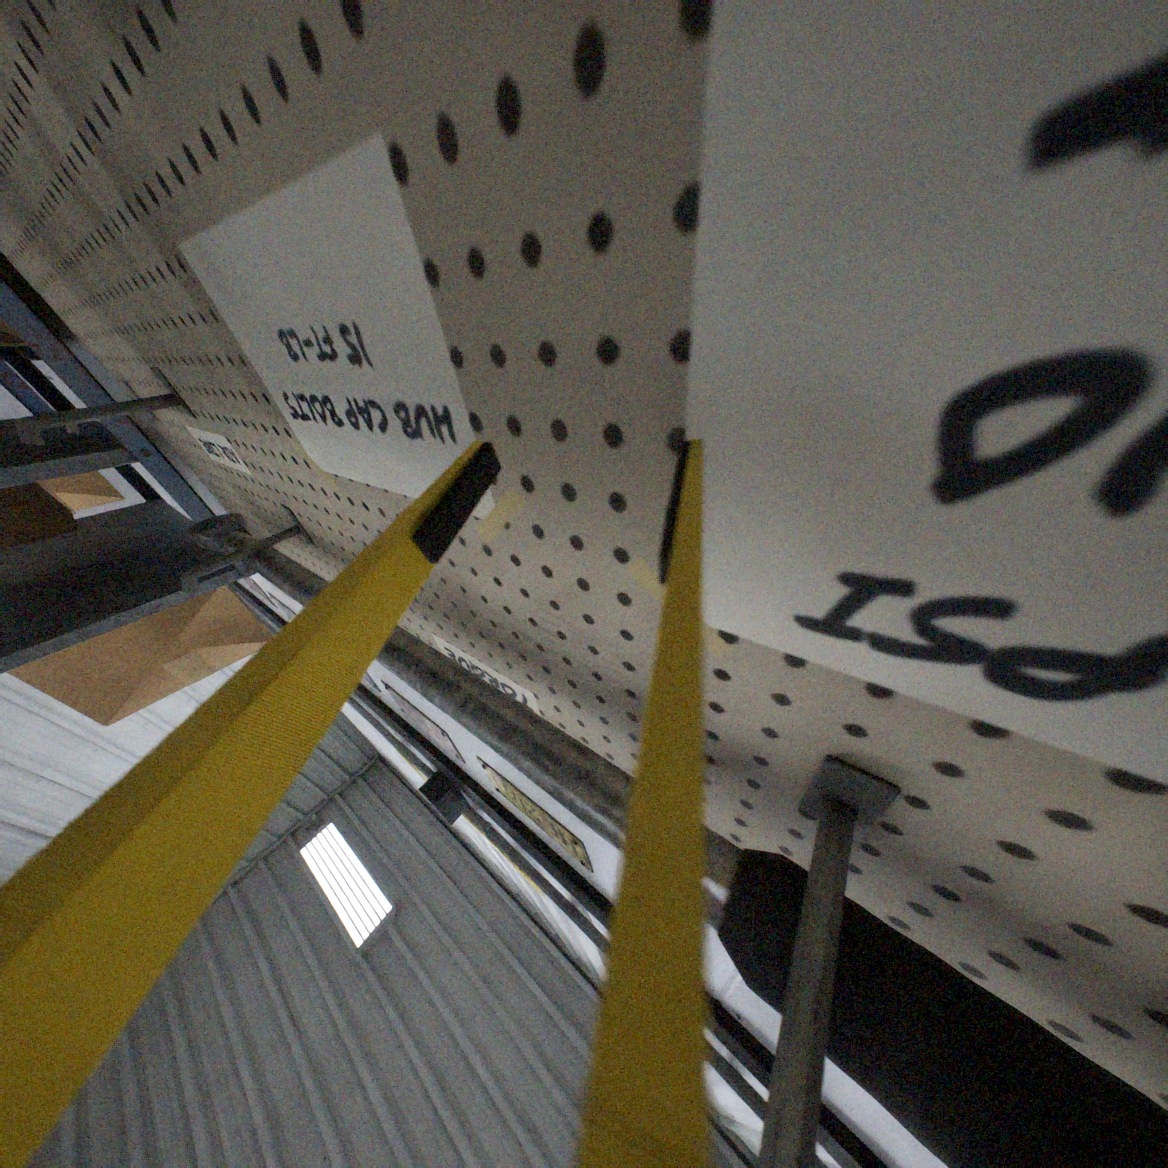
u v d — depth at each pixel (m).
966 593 0.095
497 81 0.096
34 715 2.443
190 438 0.536
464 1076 2.582
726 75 0.074
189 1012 2.991
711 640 0.156
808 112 0.071
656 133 0.083
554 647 0.246
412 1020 2.797
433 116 0.109
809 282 0.081
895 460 0.089
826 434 0.094
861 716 0.134
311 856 3.517
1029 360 0.071
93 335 0.506
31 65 0.220
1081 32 0.056
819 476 0.099
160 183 0.211
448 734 0.872
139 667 0.827
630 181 0.090
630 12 0.077
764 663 0.146
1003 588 0.091
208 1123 2.595
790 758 0.169
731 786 0.211
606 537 0.159
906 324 0.077
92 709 0.800
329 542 0.430
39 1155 2.619
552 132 0.094
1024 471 0.079
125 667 0.813
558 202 0.101
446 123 0.108
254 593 1.873
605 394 0.123
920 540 0.095
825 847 0.150
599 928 1.173
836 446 0.094
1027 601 0.090
